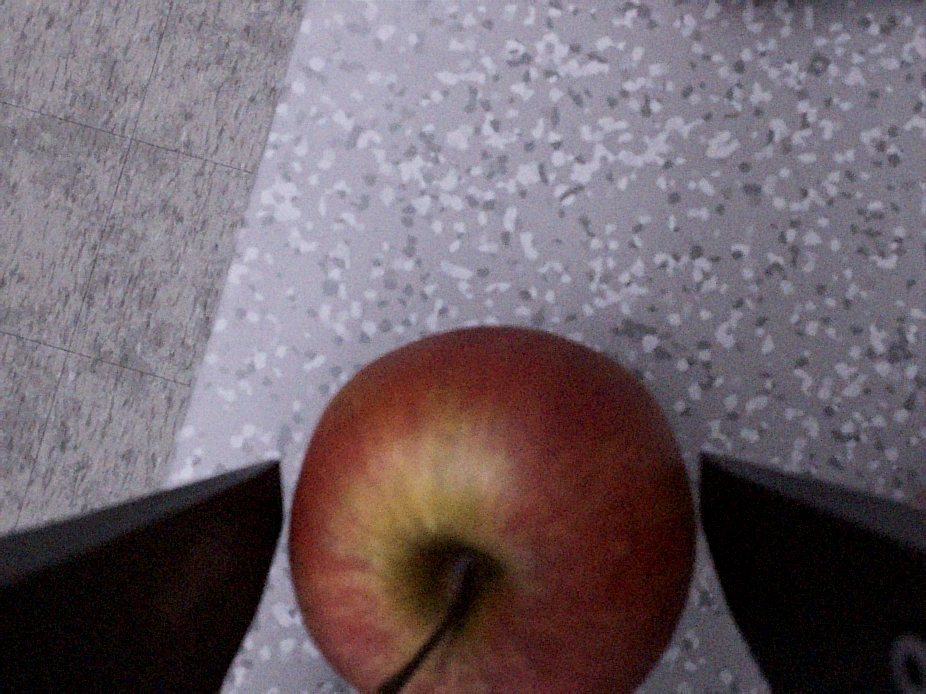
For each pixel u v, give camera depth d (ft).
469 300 0.505
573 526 0.298
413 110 0.508
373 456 0.315
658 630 0.318
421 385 0.326
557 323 0.504
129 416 3.479
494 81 0.509
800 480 0.291
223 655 0.299
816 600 0.254
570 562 0.299
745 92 0.508
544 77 0.509
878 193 0.507
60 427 3.478
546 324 0.504
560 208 0.506
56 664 0.209
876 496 0.263
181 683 0.270
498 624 0.311
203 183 3.508
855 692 0.235
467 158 0.507
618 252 0.506
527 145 0.508
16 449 3.475
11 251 3.500
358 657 0.327
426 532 0.313
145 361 3.486
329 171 0.507
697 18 0.510
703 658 0.498
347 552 0.321
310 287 0.505
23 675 0.197
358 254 0.506
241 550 0.313
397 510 0.310
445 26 0.510
